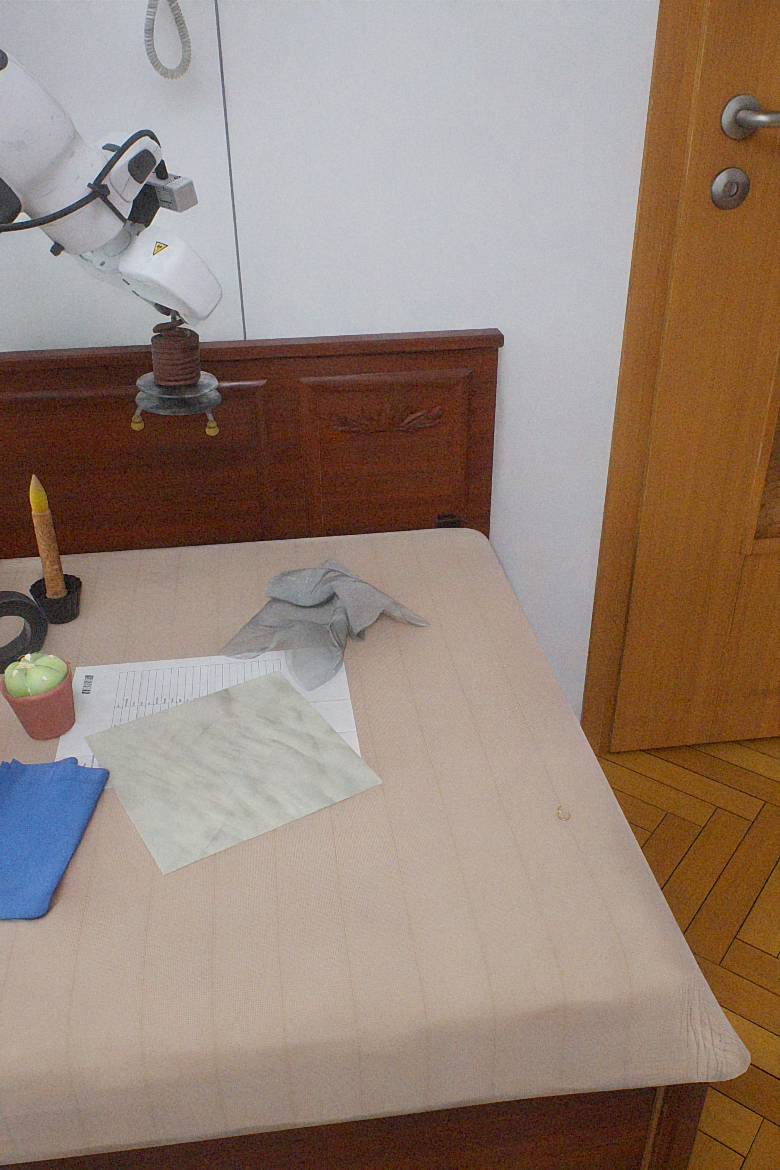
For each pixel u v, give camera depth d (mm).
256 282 1303
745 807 1647
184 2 1139
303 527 1431
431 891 827
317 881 839
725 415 1459
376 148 1243
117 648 1151
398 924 798
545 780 947
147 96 1180
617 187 1305
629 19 1209
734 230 1326
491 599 1239
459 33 1192
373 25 1176
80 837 877
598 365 1423
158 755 982
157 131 1200
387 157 1249
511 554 1558
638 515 1535
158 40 1154
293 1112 765
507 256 1330
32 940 787
